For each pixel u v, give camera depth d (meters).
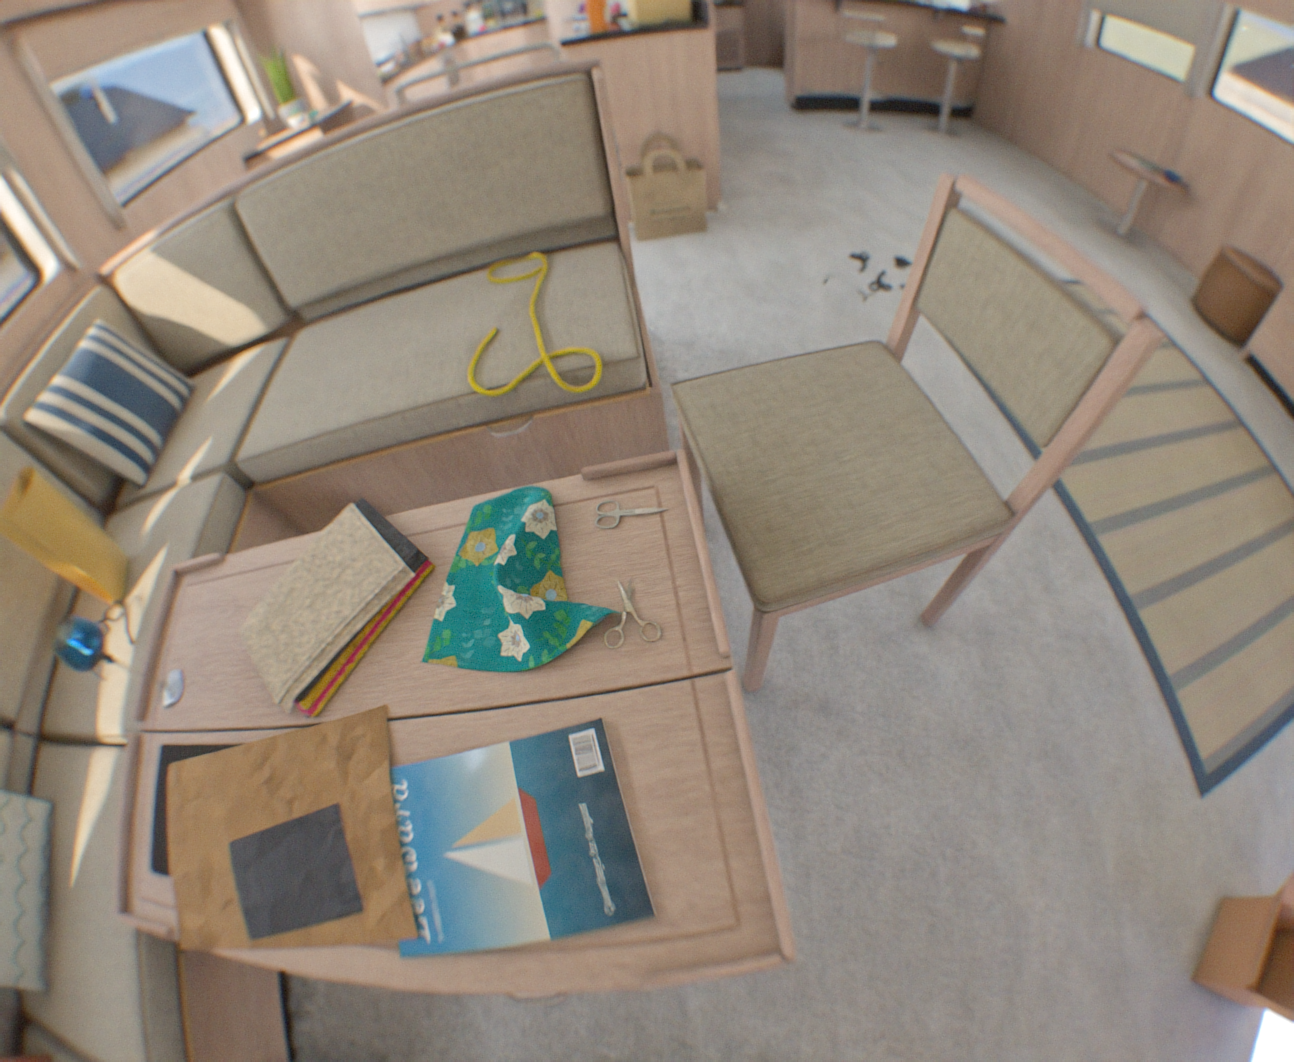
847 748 0.950
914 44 2.742
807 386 0.831
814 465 0.740
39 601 0.668
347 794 0.484
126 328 0.992
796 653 1.068
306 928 0.396
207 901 0.398
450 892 0.424
